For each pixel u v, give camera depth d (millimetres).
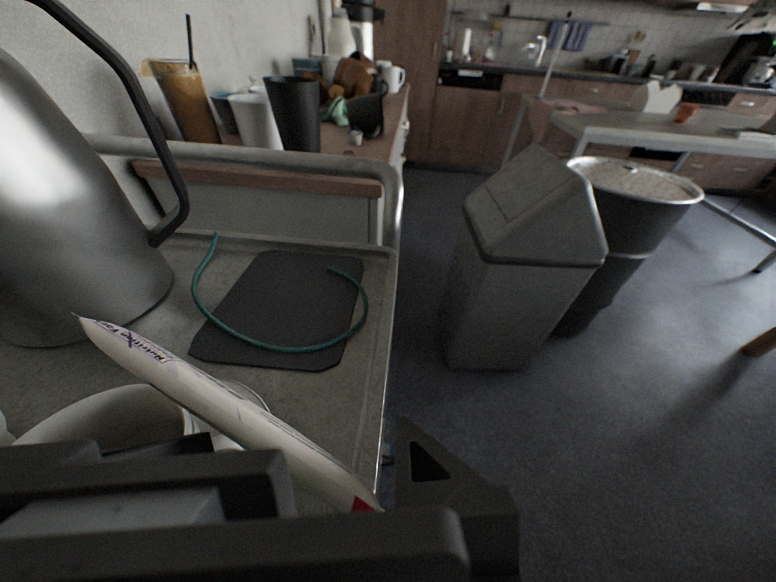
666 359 1335
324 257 356
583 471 953
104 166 231
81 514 54
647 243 1017
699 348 1401
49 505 56
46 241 195
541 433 1039
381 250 354
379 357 235
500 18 2603
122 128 478
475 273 867
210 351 243
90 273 222
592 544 812
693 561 798
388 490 878
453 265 1146
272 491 58
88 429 150
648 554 803
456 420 1055
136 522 51
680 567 787
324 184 481
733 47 2575
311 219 539
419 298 1544
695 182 2957
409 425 106
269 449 63
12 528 52
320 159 336
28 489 58
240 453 63
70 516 53
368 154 595
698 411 1145
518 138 2784
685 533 845
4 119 168
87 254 216
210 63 667
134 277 254
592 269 826
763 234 1935
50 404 205
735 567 794
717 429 1093
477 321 990
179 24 572
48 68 375
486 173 3131
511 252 780
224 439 141
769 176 2876
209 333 257
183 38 584
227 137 622
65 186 196
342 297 304
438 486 77
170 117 571
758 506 909
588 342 1384
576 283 865
